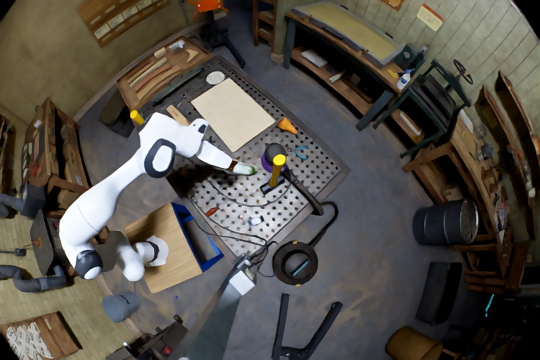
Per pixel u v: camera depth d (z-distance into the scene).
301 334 1.422
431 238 1.420
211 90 1.089
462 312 1.279
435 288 1.324
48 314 0.418
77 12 0.819
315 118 2.054
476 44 0.595
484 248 1.050
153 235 0.985
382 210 1.782
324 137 1.990
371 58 1.247
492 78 0.636
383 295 1.520
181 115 0.972
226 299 0.337
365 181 1.866
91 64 1.618
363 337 1.378
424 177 1.699
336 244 1.687
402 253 1.647
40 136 1.006
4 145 0.493
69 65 1.299
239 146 0.986
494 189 0.855
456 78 0.914
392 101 2.054
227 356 1.323
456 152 1.118
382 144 1.997
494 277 0.879
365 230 1.724
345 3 1.486
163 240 0.981
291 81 2.199
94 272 0.333
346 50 1.348
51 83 1.192
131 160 0.498
